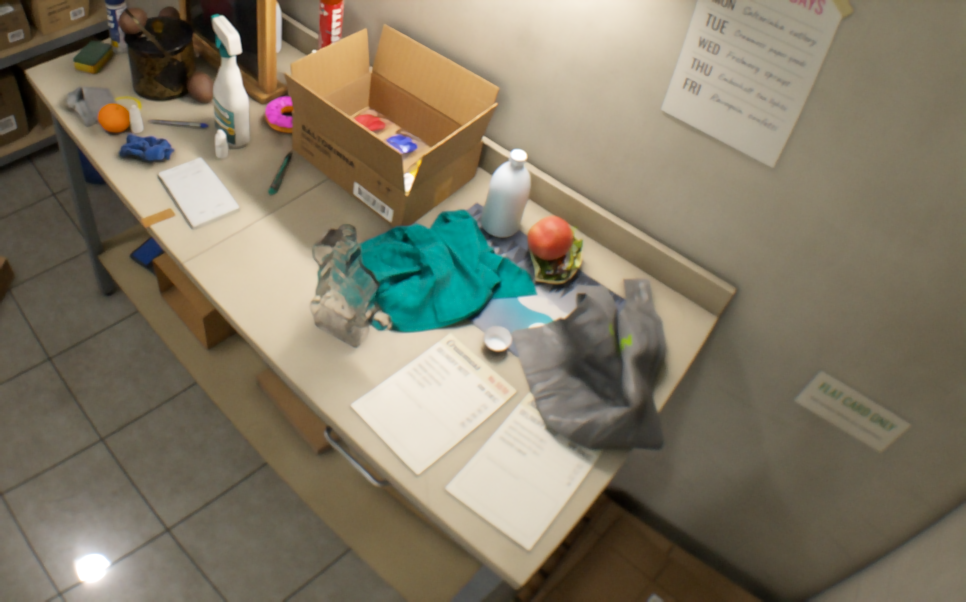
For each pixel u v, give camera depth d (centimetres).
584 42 109.2
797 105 82.1
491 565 67.2
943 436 67.1
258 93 152.7
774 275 90.4
